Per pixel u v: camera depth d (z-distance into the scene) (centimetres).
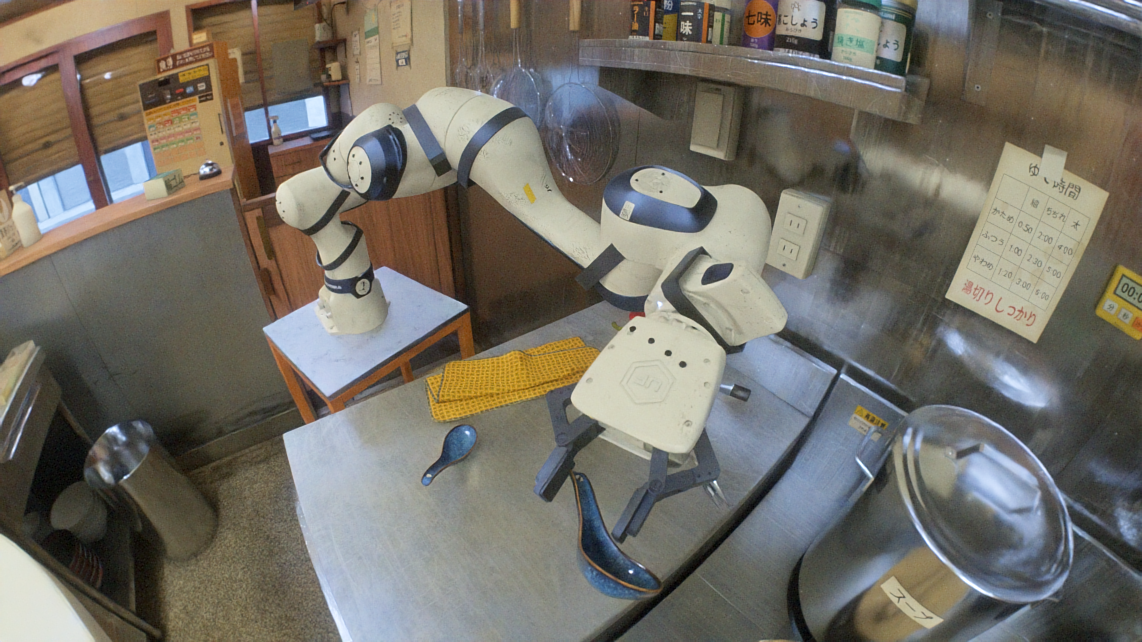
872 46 30.2
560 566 44.4
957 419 38.1
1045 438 33.3
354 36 216.1
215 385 124.6
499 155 47.8
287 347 88.2
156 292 99.5
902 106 29.4
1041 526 23.1
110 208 90.1
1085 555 25.0
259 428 142.7
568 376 72.6
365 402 65.7
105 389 94.7
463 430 60.6
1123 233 21.3
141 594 80.2
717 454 58.6
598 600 40.8
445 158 50.2
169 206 91.6
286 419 149.7
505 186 50.5
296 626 88.9
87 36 143.1
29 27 107.6
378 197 56.3
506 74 105.4
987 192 35.3
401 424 62.3
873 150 40.6
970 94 32.8
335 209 78.3
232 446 136.9
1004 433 35.5
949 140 37.4
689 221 37.3
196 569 94.8
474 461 57.3
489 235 146.6
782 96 54.4
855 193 50.8
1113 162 20.5
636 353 33.0
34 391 59.3
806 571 46.8
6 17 88.9
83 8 131.2
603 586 20.5
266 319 129.8
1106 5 12.6
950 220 40.6
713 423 63.9
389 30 167.8
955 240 40.7
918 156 41.6
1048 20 21.2
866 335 55.5
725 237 37.2
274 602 93.5
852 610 34.9
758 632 46.0
